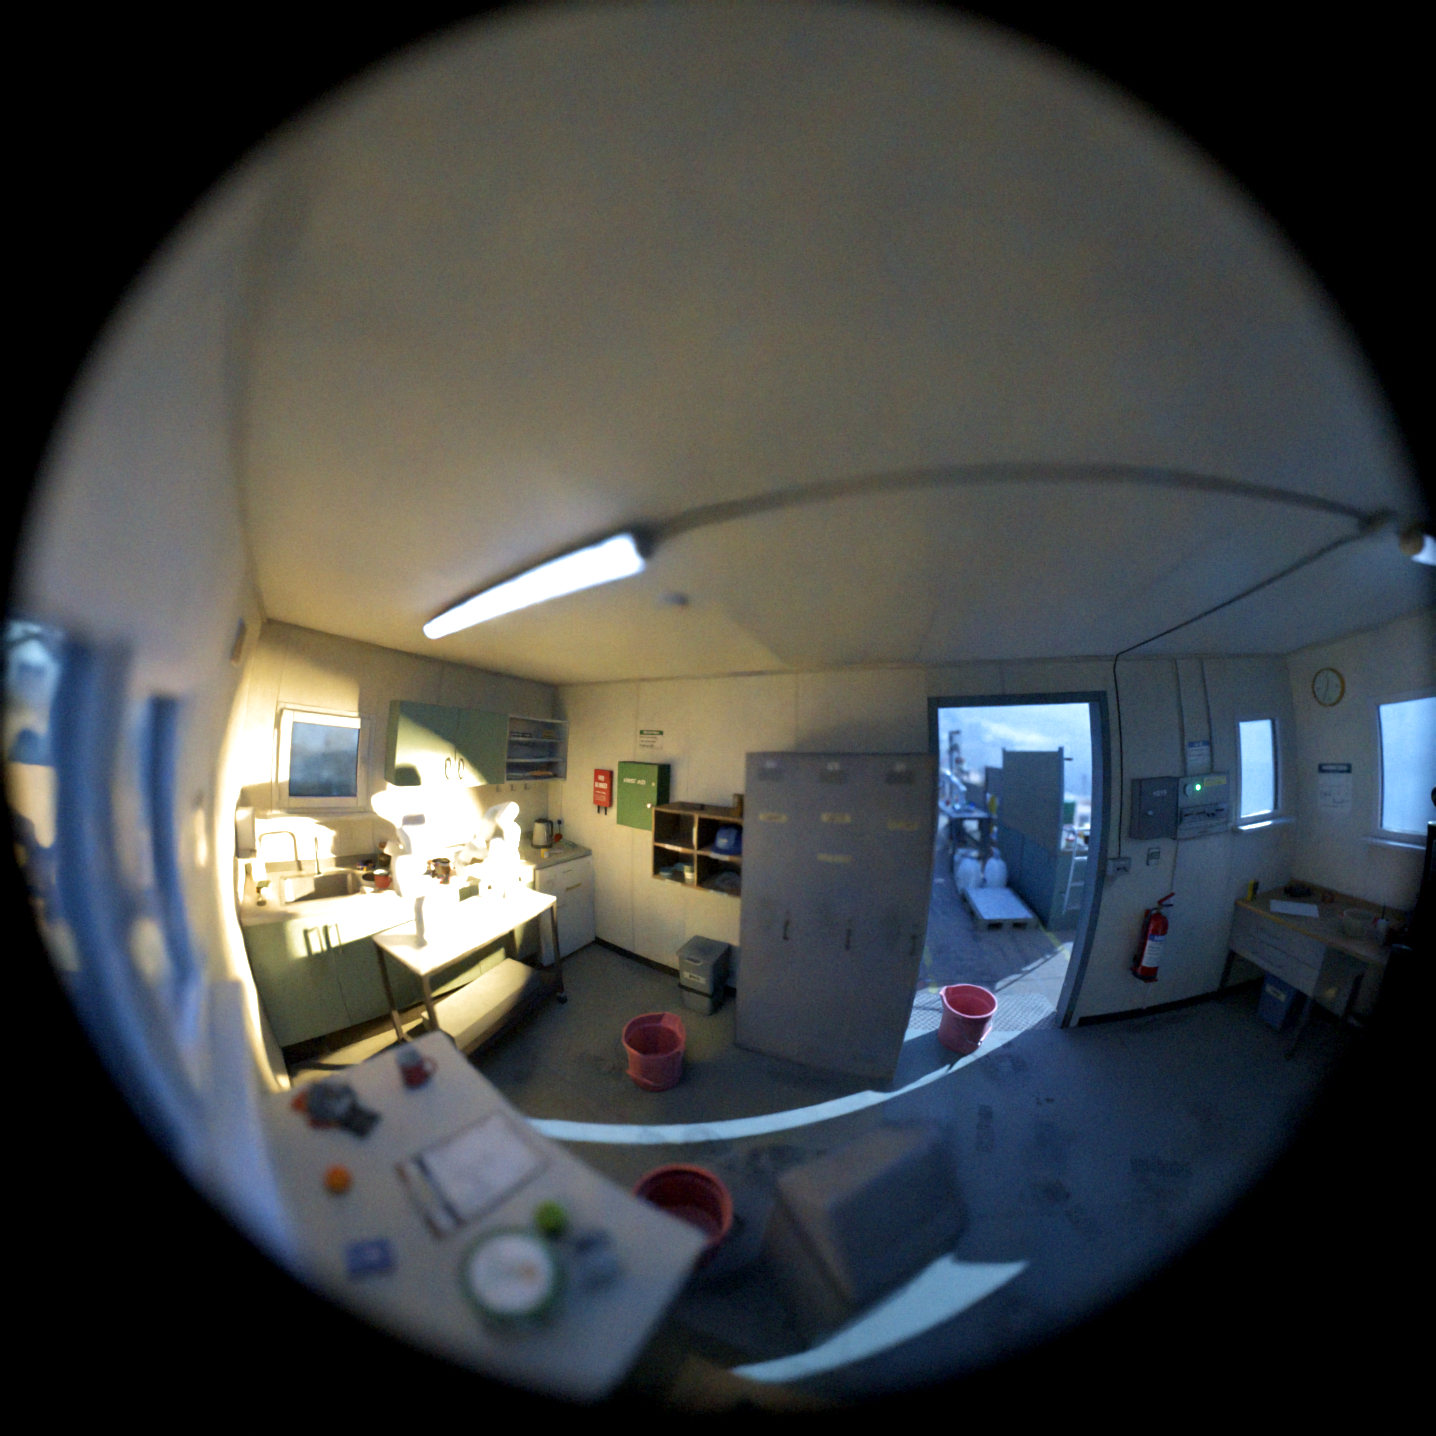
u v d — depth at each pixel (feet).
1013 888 9.506
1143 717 3.810
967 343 0.799
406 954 2.842
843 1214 0.739
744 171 0.354
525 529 2.229
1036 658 4.856
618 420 1.369
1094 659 4.341
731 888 5.877
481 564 2.668
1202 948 2.204
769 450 1.585
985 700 5.225
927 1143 1.123
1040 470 1.300
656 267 0.664
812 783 4.933
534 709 9.061
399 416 1.022
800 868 4.785
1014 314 0.610
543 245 0.515
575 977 6.218
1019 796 10.143
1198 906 2.521
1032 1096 2.209
